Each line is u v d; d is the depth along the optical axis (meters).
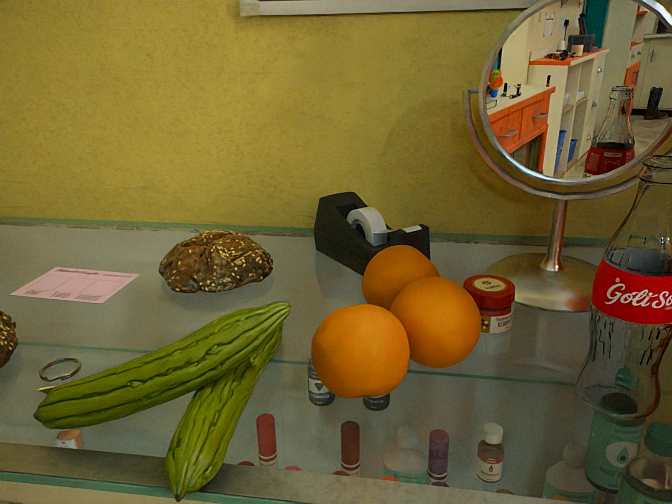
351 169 0.715
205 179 0.753
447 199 0.710
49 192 0.799
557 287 0.541
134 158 0.758
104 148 0.759
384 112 0.681
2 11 0.711
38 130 0.765
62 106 0.746
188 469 0.325
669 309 0.351
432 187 0.707
